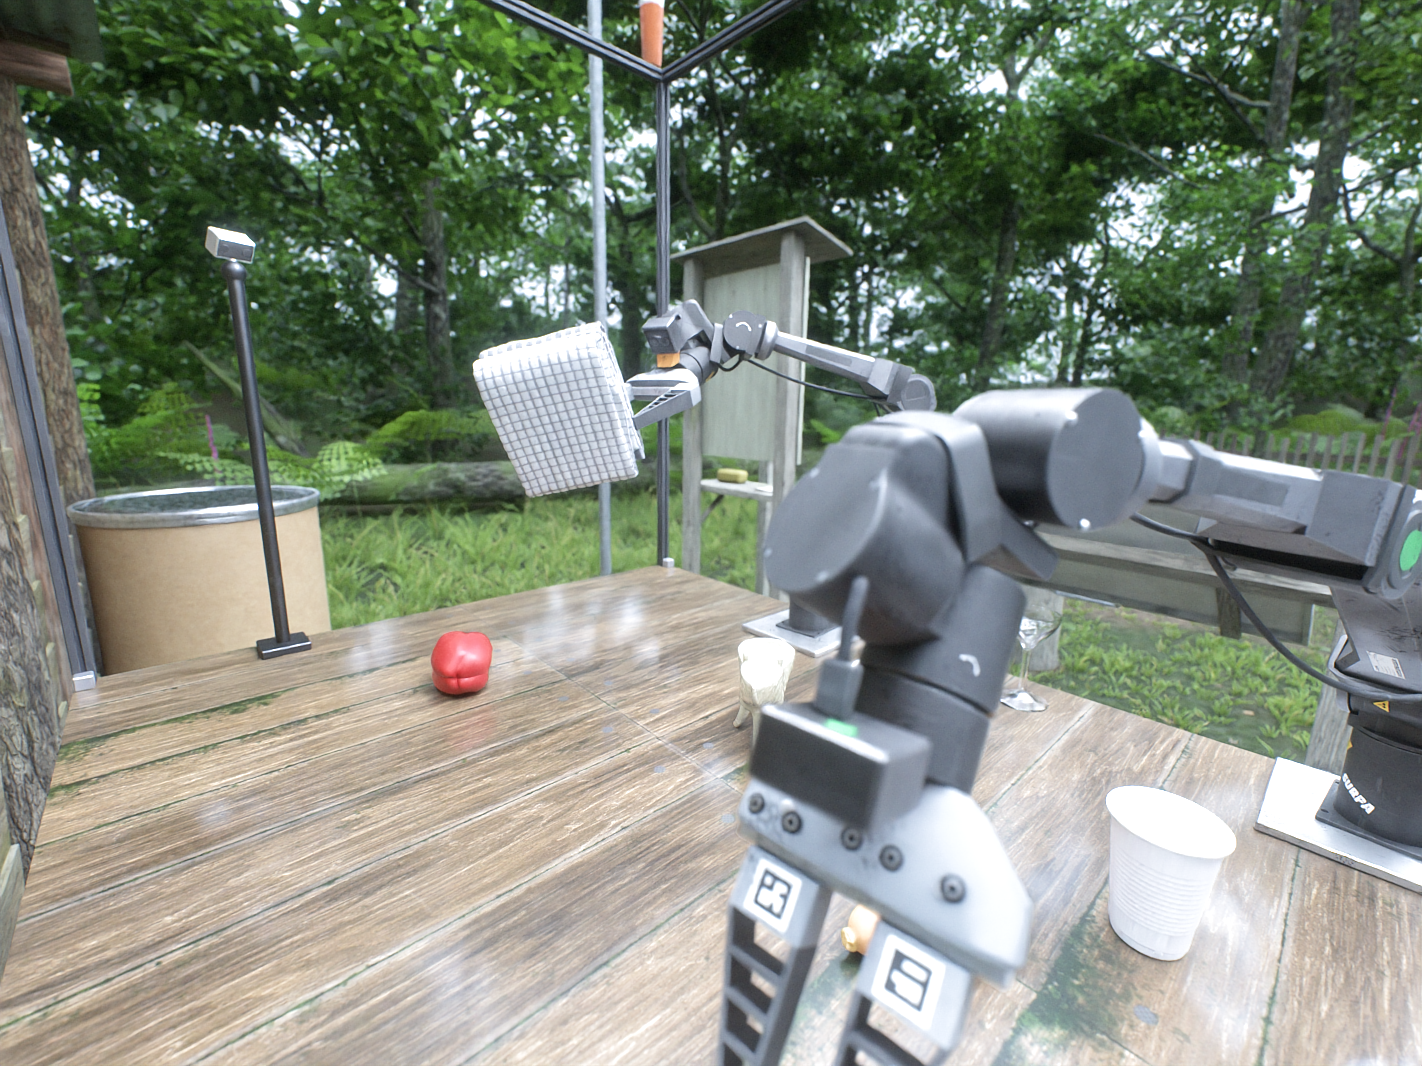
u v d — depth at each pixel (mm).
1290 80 13281
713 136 13492
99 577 1611
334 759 623
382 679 803
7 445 1455
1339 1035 363
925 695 222
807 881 227
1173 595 1652
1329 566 356
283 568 1795
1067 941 423
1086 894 465
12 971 389
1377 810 514
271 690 768
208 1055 341
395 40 4005
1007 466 240
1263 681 2799
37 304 1902
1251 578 1335
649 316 16111
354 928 424
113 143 6328
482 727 689
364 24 4130
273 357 12123
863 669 259
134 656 1641
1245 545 391
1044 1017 370
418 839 511
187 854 491
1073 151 19741
